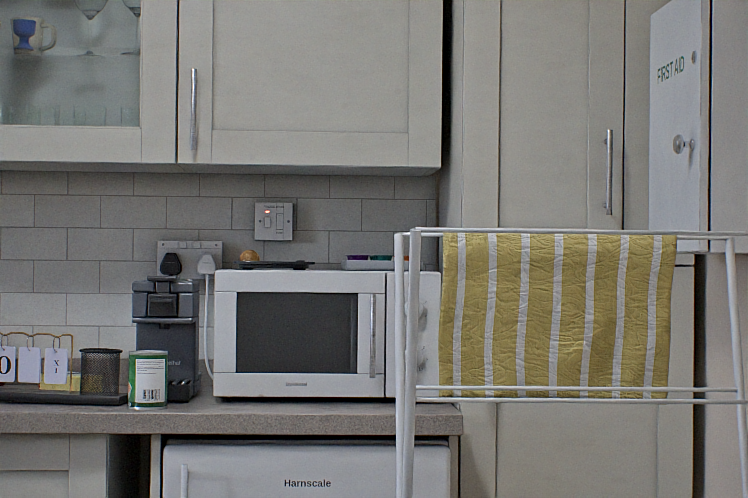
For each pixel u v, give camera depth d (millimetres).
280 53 3085
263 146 3074
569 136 2933
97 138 3056
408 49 3099
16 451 2784
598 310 2186
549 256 2179
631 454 2932
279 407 2887
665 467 2927
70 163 3095
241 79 3080
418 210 3403
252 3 3083
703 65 2456
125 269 3368
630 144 2930
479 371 2179
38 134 3050
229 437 2887
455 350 2175
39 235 3359
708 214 2631
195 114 3025
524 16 2931
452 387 2129
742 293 2713
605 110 2929
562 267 2181
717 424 2866
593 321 2184
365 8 3095
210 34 3070
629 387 2143
